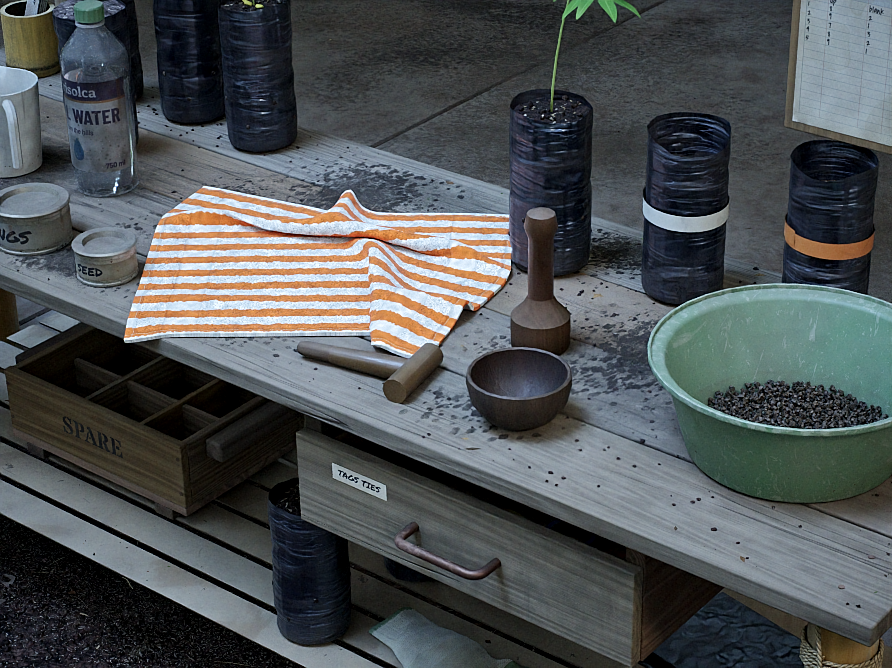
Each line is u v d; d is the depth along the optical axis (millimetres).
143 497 2584
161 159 2475
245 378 2016
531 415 1866
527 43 4532
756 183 3859
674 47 4496
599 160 3965
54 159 2478
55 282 2192
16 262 2236
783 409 1900
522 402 1856
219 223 2288
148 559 2464
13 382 2641
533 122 2092
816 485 1767
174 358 2076
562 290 2153
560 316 2017
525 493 1826
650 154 2058
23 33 2687
